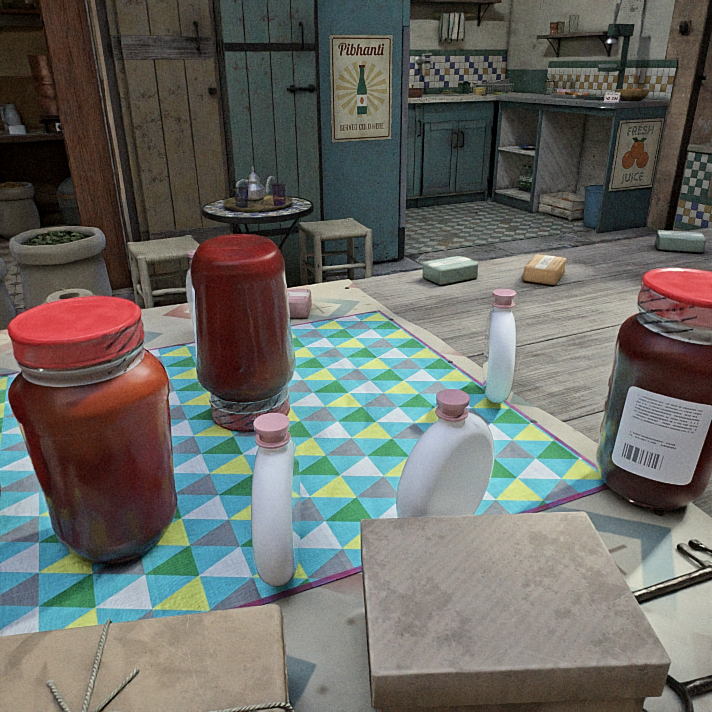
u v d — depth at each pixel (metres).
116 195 3.273
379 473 0.545
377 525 0.380
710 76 4.181
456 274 1.014
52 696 0.290
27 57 4.158
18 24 4.323
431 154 5.160
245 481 0.536
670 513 0.495
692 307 0.422
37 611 0.410
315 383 0.700
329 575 0.437
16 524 0.488
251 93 2.890
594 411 0.644
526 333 0.829
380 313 0.895
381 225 3.736
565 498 0.511
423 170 5.178
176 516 0.495
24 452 0.580
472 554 0.356
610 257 1.148
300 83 2.966
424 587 0.334
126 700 0.288
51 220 4.872
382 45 3.334
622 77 4.448
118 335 0.383
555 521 0.381
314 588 0.427
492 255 3.999
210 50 2.816
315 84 2.997
